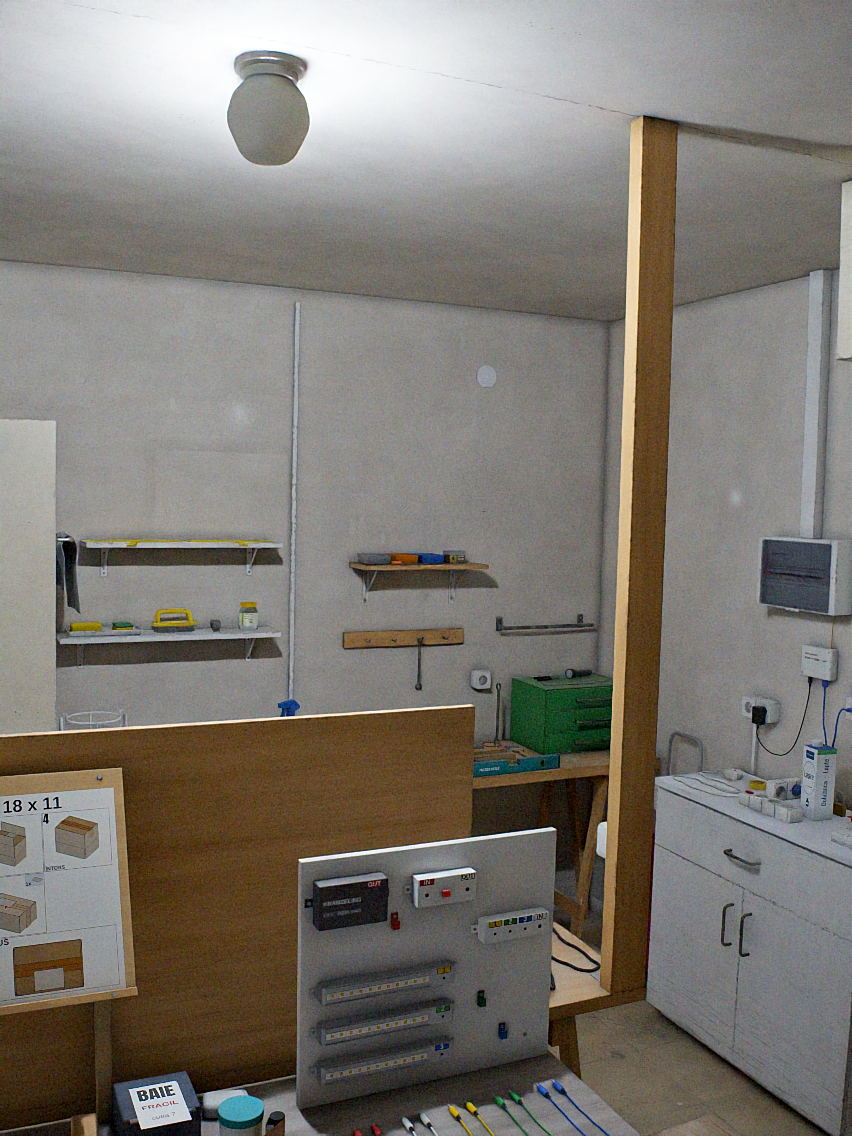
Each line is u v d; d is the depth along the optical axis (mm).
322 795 1815
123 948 1556
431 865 1777
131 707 3700
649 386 2037
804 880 2921
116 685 3673
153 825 1696
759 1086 3165
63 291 3506
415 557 3951
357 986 1709
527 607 4340
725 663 3756
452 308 4105
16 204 2722
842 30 1583
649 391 2038
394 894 1752
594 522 4447
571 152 2226
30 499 3082
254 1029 1793
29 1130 1617
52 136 2179
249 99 1734
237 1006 1777
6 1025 1620
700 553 3881
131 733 1672
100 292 3556
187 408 3708
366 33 1659
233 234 3029
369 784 1850
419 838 1899
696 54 1700
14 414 3470
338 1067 1701
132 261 3416
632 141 2021
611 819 2102
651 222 2013
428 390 4088
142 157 2320
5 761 1594
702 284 3567
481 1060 1847
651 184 2007
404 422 4055
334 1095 1732
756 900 3100
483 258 3274
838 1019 2797
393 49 1720
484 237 3002
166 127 2120
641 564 2058
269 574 3876
